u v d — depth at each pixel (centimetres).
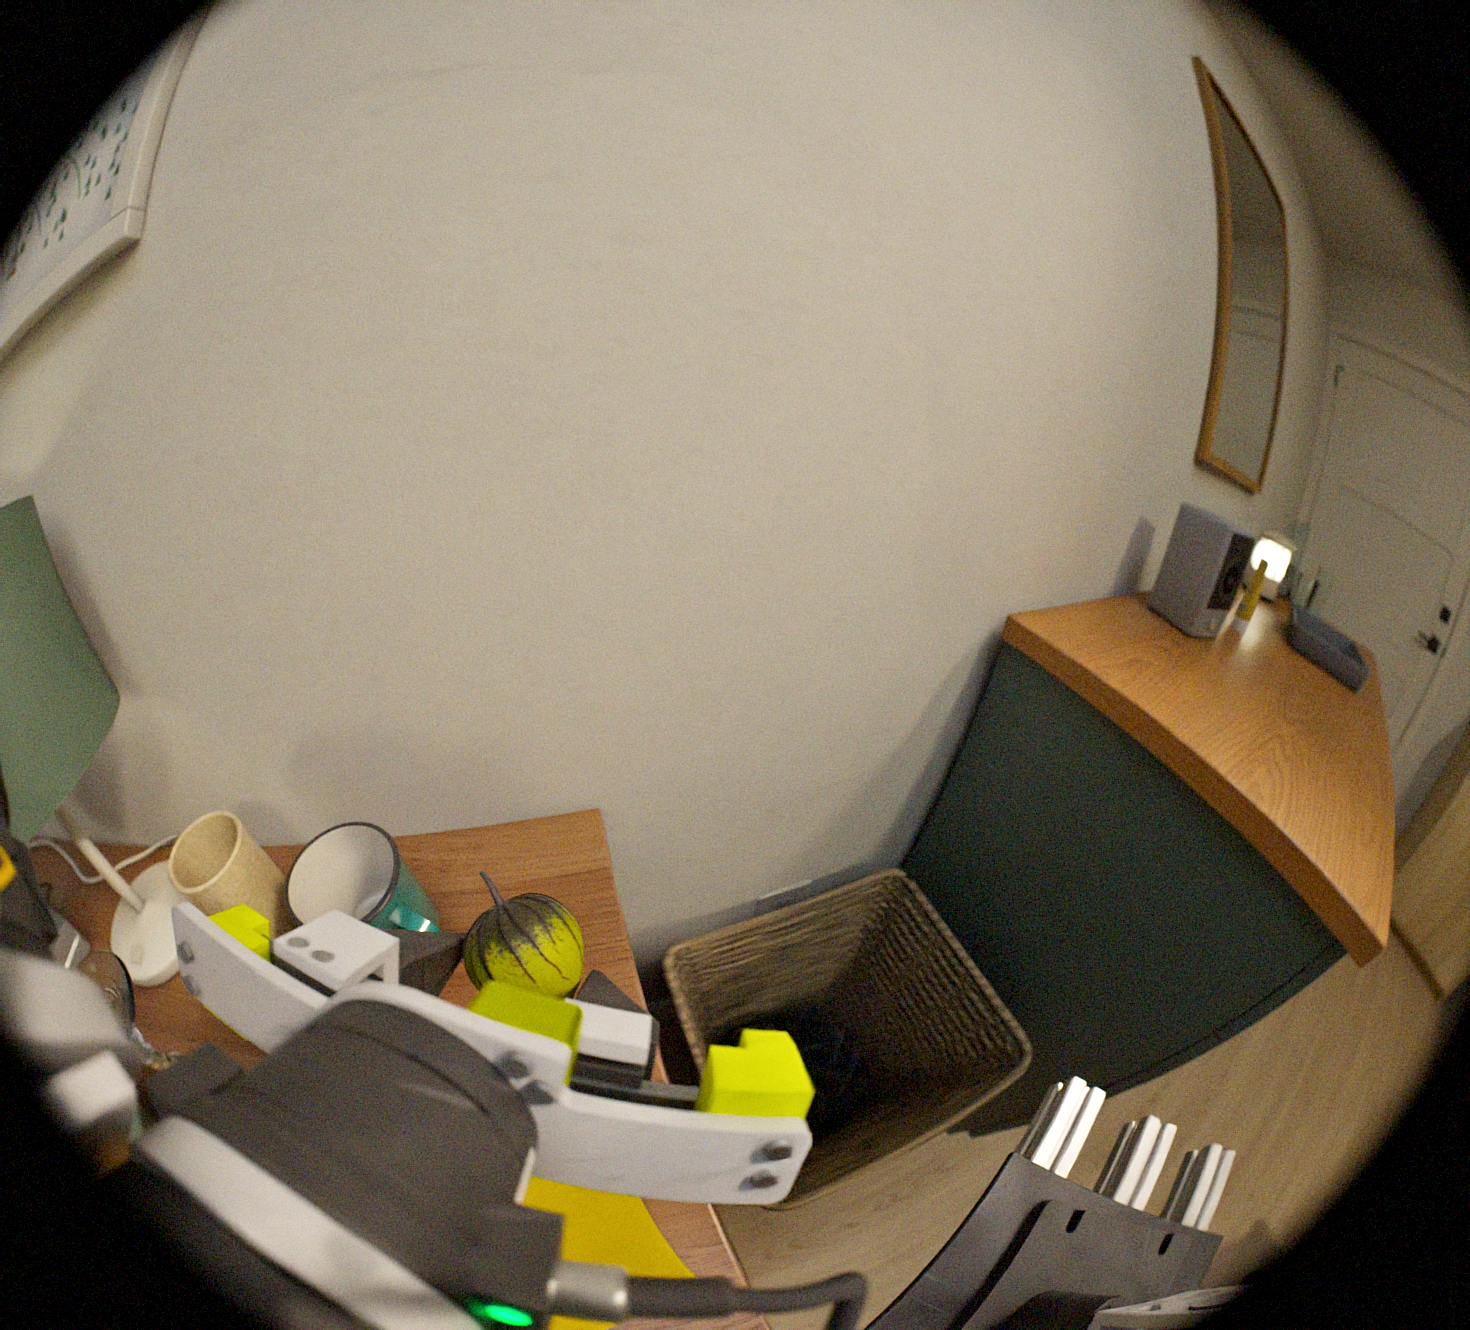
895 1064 57.6
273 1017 5.4
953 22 13.0
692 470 29.1
